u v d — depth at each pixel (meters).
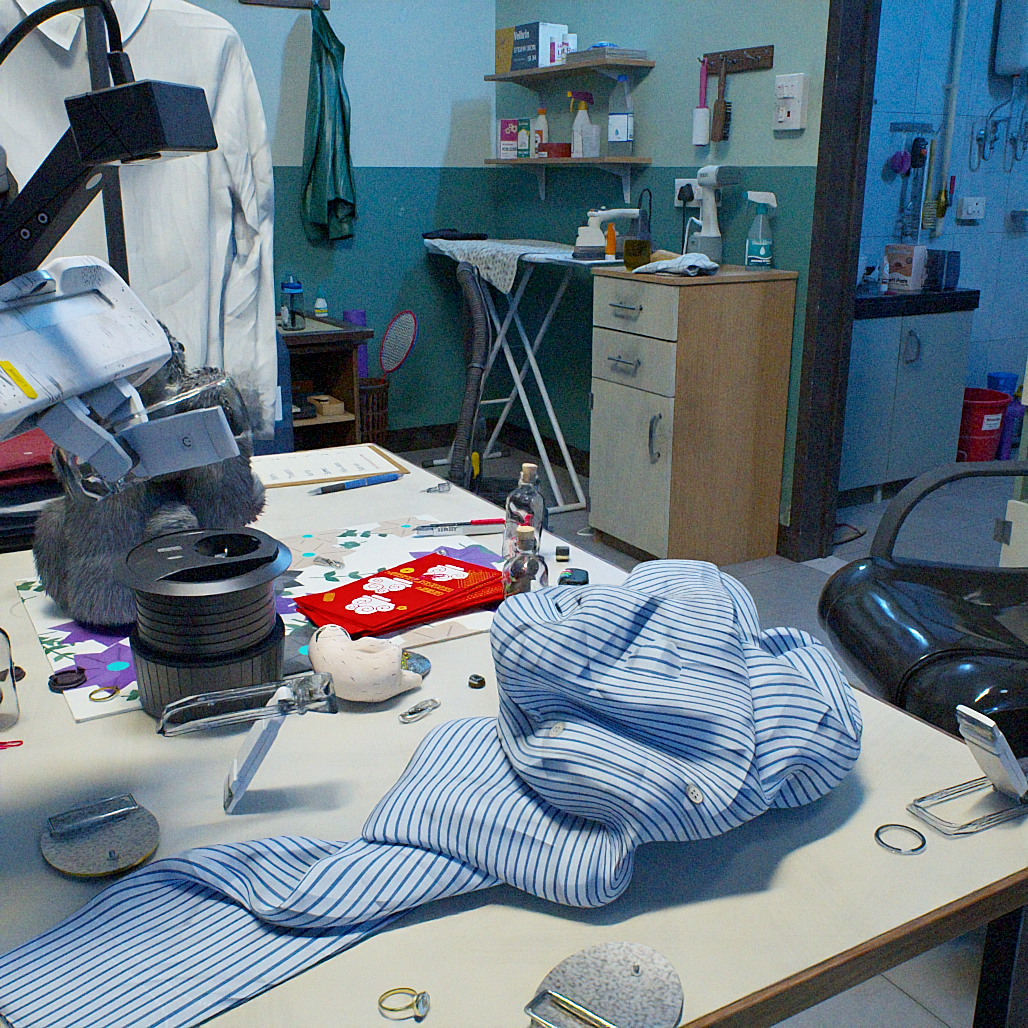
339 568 1.142
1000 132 4.511
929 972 1.660
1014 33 4.253
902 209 4.344
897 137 4.236
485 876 0.622
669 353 3.079
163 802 0.723
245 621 0.815
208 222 1.667
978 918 0.635
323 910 0.590
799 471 3.340
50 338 0.596
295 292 3.822
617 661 0.656
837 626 1.639
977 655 1.417
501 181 4.608
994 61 4.393
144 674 0.819
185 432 0.601
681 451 3.177
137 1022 0.529
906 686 1.442
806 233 3.192
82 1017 0.532
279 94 4.121
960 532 3.702
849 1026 1.554
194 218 1.651
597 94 3.954
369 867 0.609
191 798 0.728
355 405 3.920
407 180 4.454
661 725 0.641
